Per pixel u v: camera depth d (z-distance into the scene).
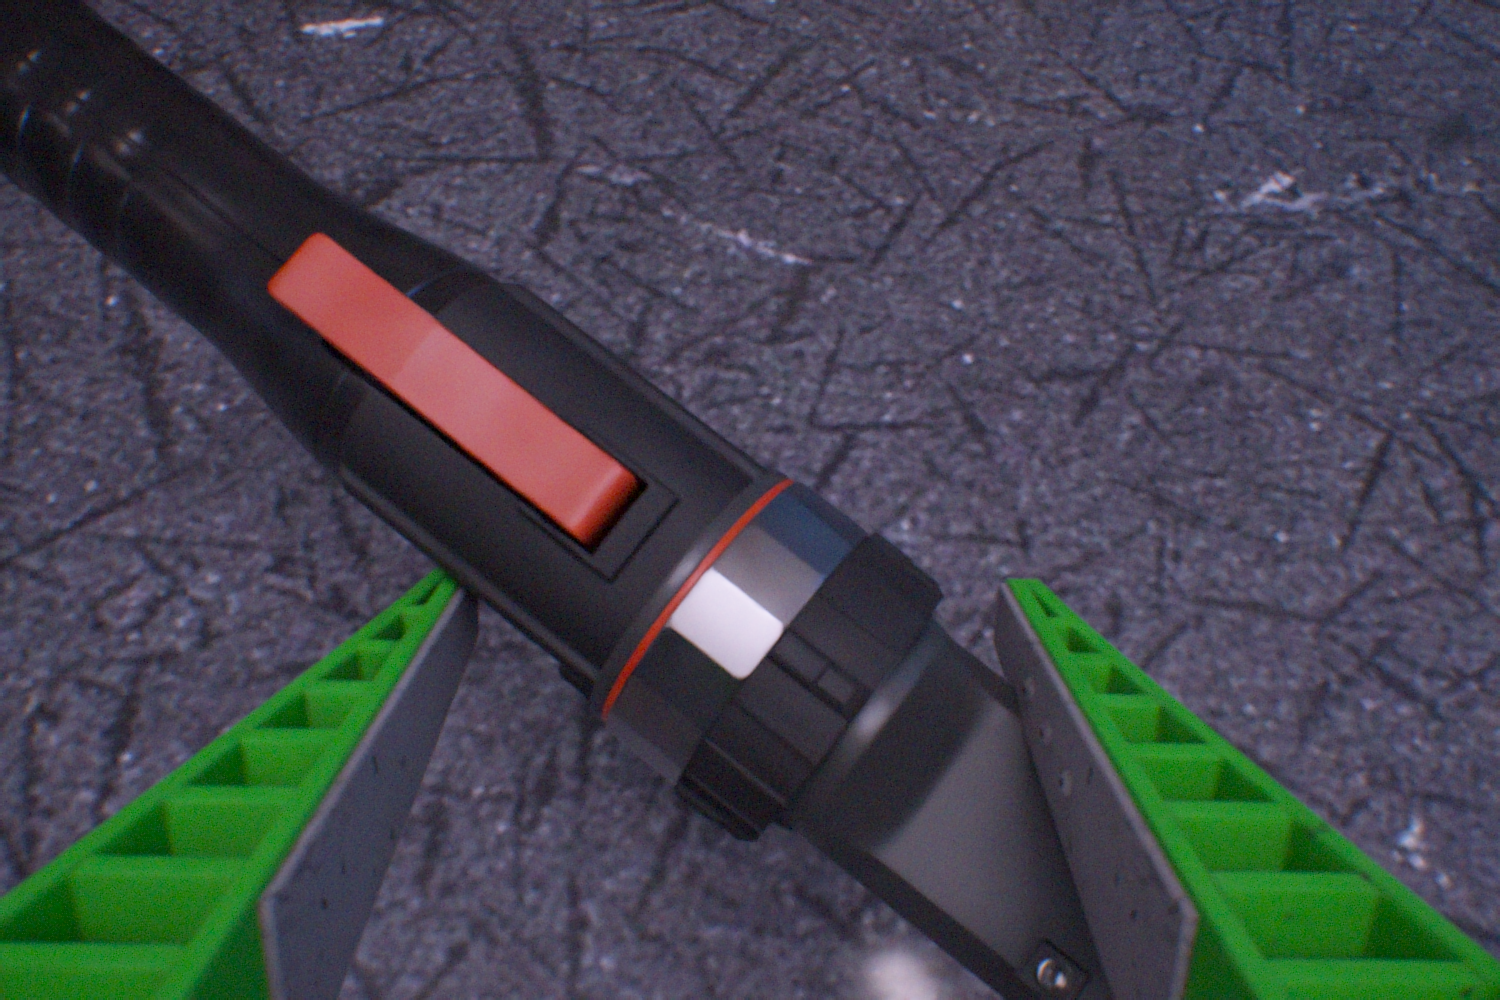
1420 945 0.089
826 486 0.363
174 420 0.368
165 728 0.321
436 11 0.460
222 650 0.332
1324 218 0.421
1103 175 0.428
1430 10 0.477
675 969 0.295
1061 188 0.425
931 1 0.471
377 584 0.343
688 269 0.402
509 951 0.296
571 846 0.308
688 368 0.383
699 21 0.462
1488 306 0.404
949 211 0.418
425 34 0.454
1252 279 0.407
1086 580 0.350
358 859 0.110
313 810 0.101
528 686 0.329
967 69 0.453
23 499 0.353
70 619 0.335
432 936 0.297
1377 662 0.340
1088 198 0.423
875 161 0.429
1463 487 0.369
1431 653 0.341
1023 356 0.389
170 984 0.079
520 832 0.310
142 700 0.324
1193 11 0.473
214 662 0.330
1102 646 0.138
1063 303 0.400
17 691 0.324
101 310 0.387
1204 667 0.337
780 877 0.306
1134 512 0.361
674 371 0.382
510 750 0.320
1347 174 0.432
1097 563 0.353
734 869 0.307
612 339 0.387
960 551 0.353
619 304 0.394
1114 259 0.410
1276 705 0.332
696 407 0.375
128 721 0.321
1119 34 0.465
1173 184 0.427
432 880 0.303
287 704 0.119
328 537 0.350
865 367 0.385
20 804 0.310
